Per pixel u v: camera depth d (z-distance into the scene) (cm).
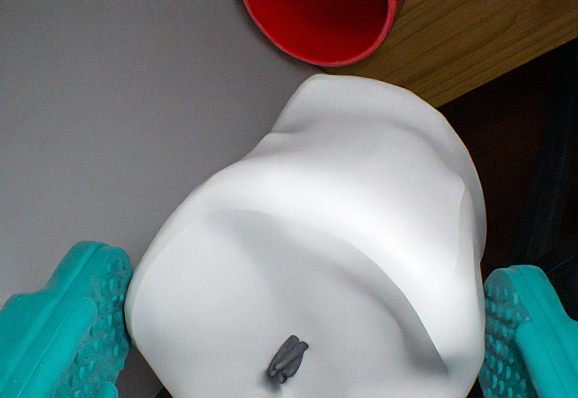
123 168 30.8
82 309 8.1
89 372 8.6
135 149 31.6
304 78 42.4
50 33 29.9
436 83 38.6
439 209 8.8
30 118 27.8
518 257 50.4
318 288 8.5
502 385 8.8
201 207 8.9
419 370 8.6
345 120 11.9
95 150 29.9
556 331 7.6
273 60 40.9
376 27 31.2
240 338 9.8
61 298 8.2
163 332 9.7
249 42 39.9
